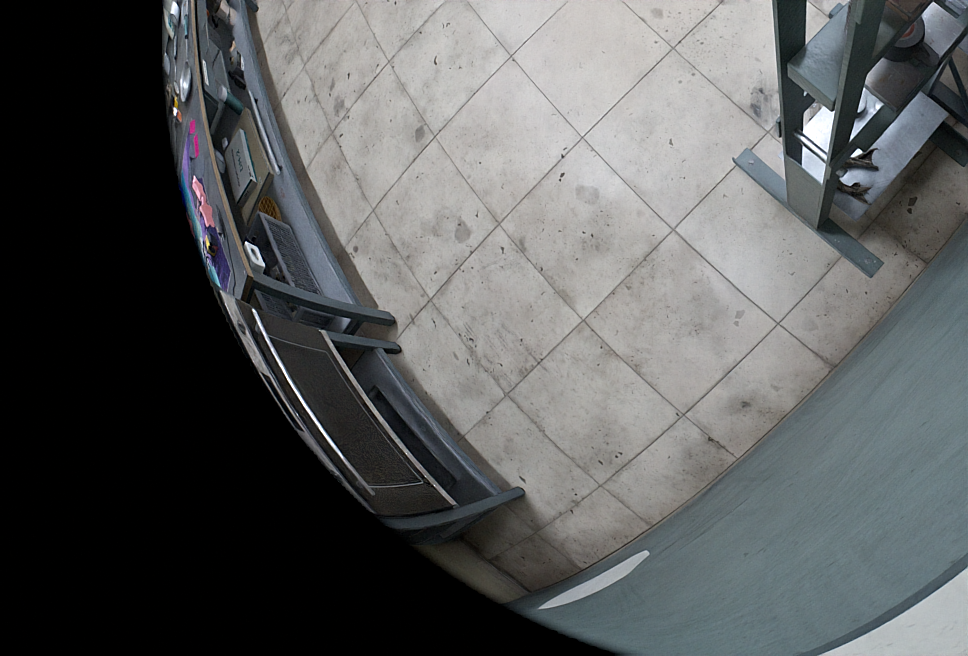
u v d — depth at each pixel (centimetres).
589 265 171.4
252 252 90.7
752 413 154.2
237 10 179.7
